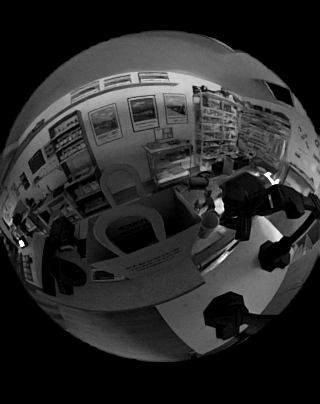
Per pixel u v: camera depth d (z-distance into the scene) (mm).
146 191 2249
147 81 1053
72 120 1008
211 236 1046
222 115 1844
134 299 250
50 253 310
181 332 140
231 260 380
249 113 1907
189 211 252
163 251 221
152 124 1777
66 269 210
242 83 764
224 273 341
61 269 184
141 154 2103
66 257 361
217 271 359
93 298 220
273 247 274
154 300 249
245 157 2846
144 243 433
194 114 1880
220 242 388
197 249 964
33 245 190
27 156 644
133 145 1912
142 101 1389
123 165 205
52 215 1528
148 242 443
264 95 694
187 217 277
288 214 108
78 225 553
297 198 84
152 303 238
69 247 269
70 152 1227
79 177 1379
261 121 1568
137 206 109
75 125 1037
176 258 319
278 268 206
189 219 269
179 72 1025
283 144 683
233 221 229
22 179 718
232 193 178
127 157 2014
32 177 973
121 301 237
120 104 1280
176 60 560
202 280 289
